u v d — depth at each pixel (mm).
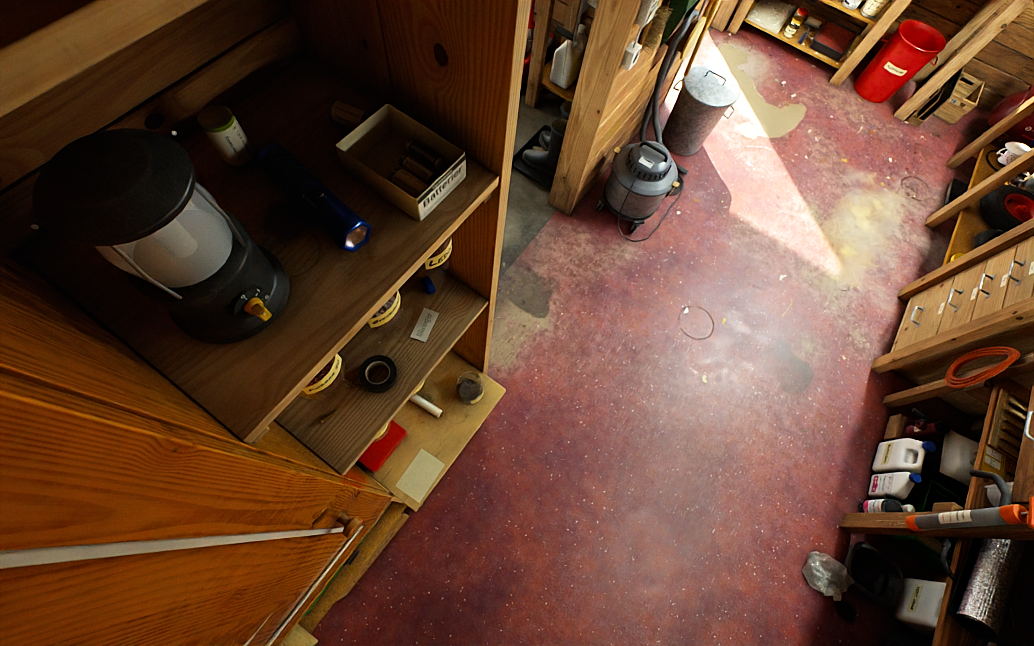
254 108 553
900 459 2066
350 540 962
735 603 1914
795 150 3006
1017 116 2686
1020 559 1488
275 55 565
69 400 217
